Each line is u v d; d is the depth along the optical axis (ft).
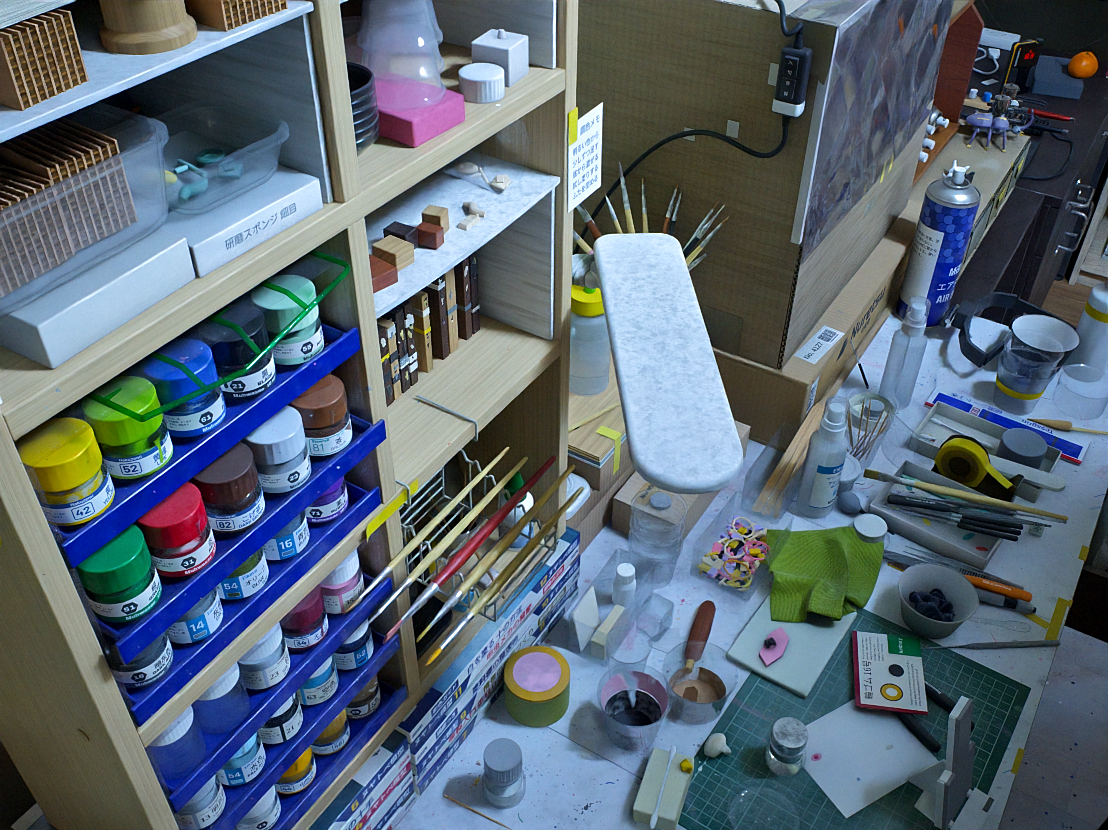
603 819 2.811
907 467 3.834
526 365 2.624
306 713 2.386
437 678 2.782
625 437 3.424
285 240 1.690
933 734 3.014
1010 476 3.781
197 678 1.895
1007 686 3.143
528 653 3.063
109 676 1.688
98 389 1.547
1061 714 5.763
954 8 5.306
